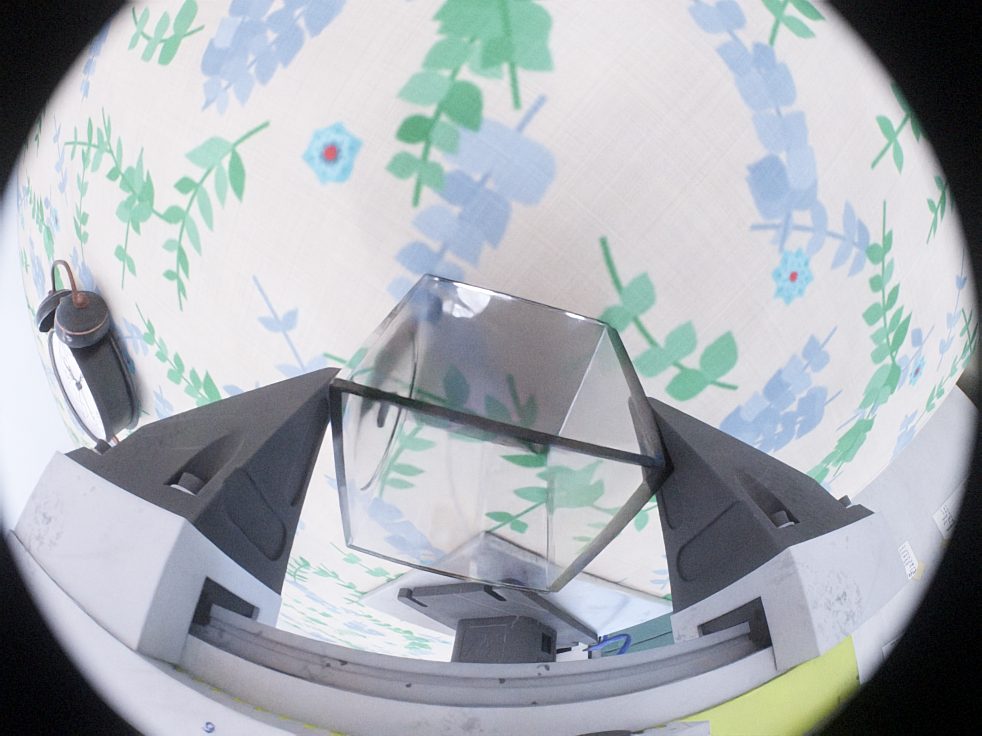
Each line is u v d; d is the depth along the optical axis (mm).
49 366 263
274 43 85
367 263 134
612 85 88
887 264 88
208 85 93
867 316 104
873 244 86
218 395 193
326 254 134
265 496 55
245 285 146
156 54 78
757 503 53
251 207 125
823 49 50
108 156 108
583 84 89
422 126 104
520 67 89
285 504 63
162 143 108
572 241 119
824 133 72
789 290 111
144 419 238
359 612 392
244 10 74
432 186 115
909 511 263
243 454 51
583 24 77
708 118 86
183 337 171
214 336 167
